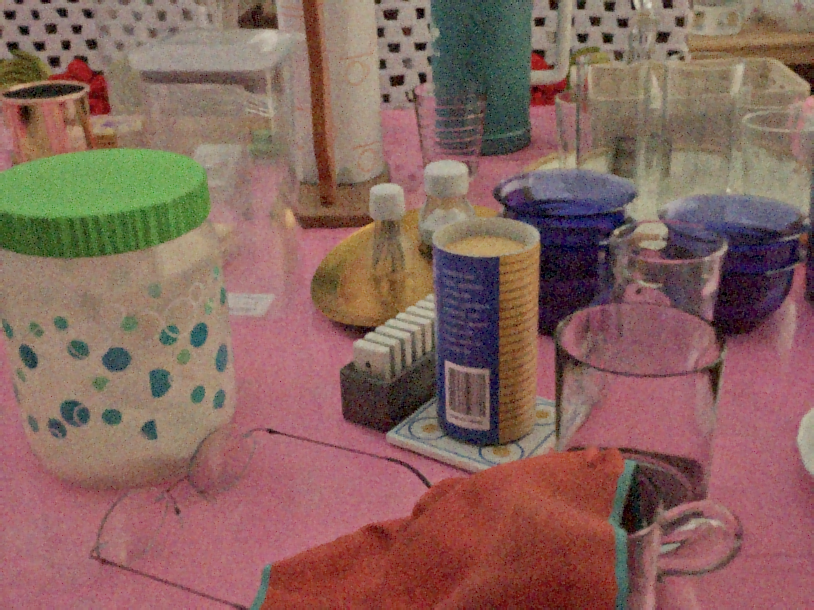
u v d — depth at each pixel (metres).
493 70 1.143
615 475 0.451
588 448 0.465
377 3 1.351
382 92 1.377
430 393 0.670
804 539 0.535
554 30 1.369
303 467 0.610
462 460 0.597
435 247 0.577
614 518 0.439
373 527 0.537
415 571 0.474
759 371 0.698
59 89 1.173
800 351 0.722
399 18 1.351
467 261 0.561
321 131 0.954
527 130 1.199
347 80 1.015
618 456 0.461
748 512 0.557
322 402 0.679
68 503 0.586
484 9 1.115
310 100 0.950
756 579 0.508
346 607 0.479
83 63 1.429
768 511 0.557
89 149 1.146
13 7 1.413
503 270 0.561
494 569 0.417
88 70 1.431
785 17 2.544
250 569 0.527
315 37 0.926
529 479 0.446
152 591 0.515
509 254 0.559
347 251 0.903
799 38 2.492
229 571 0.526
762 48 2.497
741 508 0.560
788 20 2.544
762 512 0.556
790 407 0.654
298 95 1.029
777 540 0.535
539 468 0.454
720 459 0.603
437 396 0.621
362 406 0.643
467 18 1.122
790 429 0.631
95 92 1.434
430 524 0.481
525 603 0.415
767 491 0.574
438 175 0.878
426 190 0.894
